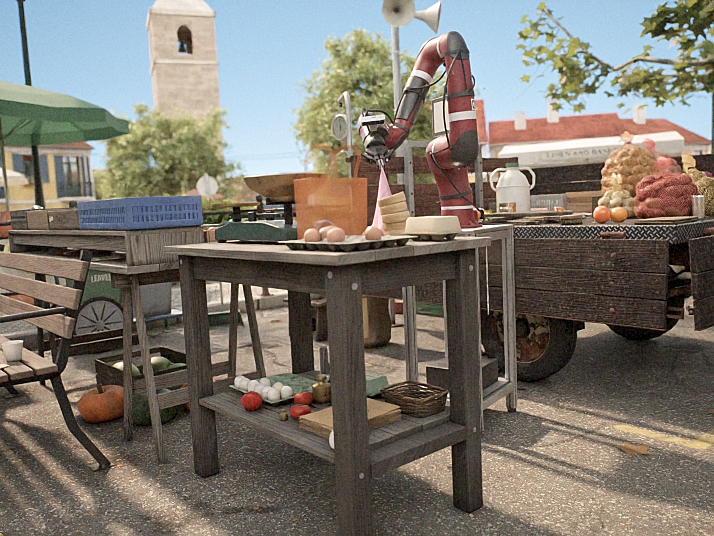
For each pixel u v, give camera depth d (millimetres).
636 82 8785
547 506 2034
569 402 3027
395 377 3599
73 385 3762
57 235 3063
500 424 2781
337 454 1721
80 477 2436
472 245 1912
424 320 5241
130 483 2360
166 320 5423
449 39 2482
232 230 2286
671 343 4070
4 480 2443
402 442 1874
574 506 2026
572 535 1856
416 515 2018
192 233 2529
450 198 2729
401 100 2584
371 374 2287
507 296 2877
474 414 2000
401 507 2075
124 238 2427
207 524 2025
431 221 1868
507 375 2911
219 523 2028
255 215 2211
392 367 3817
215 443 2393
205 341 2348
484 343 3547
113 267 2461
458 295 1951
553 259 2929
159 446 2529
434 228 1859
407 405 2031
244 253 1912
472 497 2013
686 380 3281
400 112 2591
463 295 1942
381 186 2290
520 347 3411
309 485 2270
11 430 3016
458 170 2731
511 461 2391
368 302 4274
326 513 2059
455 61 2476
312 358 2665
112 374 3414
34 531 2034
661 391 3124
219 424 2958
